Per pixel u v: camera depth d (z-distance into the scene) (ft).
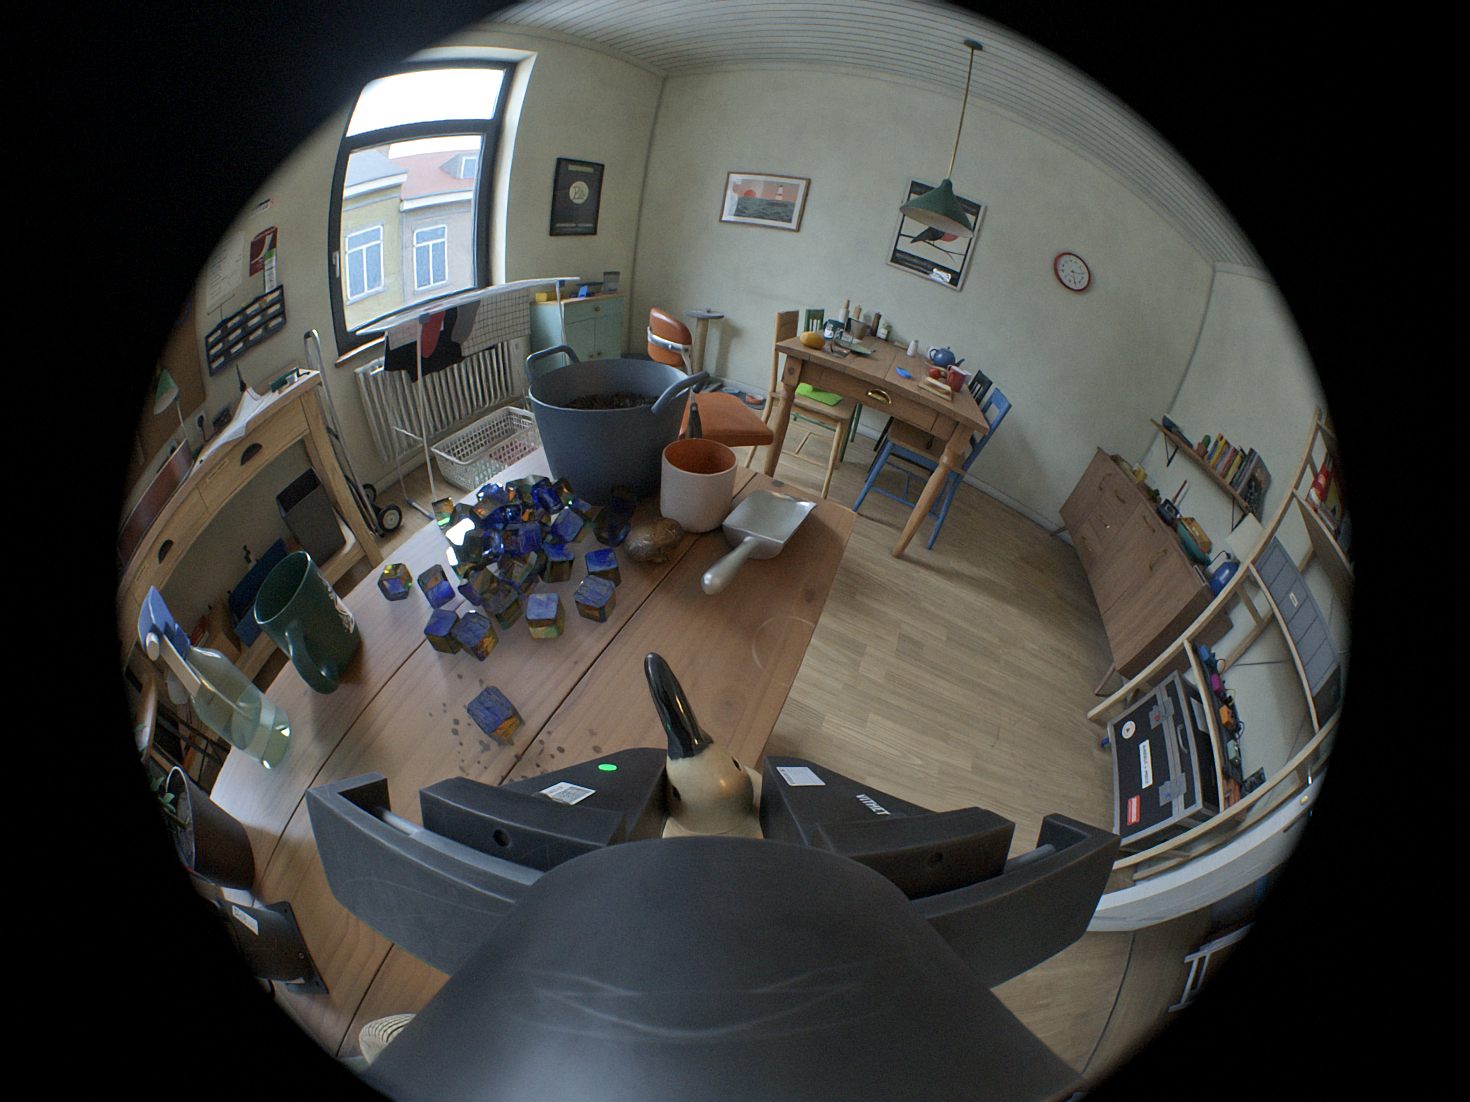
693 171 5.363
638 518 1.390
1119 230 2.167
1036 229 3.503
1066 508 6.737
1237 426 1.790
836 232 5.620
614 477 1.292
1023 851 2.662
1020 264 4.287
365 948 0.266
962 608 5.039
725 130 4.311
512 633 0.980
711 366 9.102
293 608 0.515
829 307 6.931
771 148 4.482
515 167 3.115
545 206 4.384
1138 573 3.834
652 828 0.270
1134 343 3.734
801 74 2.567
